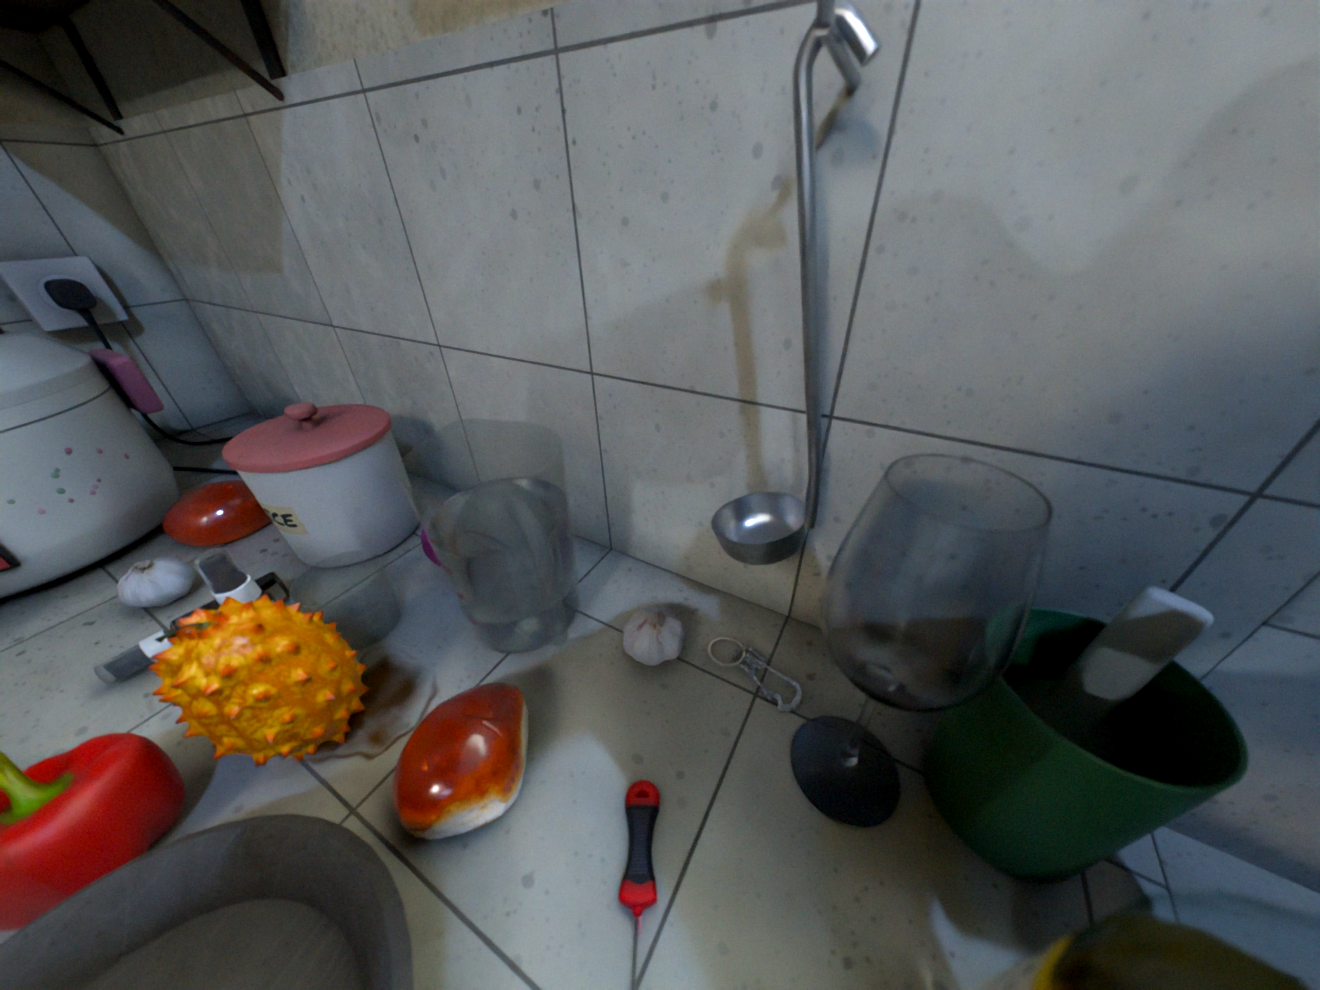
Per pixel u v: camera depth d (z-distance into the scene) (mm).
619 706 337
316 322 557
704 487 378
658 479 400
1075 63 175
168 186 571
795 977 218
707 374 323
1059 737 192
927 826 270
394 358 512
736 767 299
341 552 459
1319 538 208
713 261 282
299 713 266
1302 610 224
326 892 222
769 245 261
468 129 321
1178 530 233
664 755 307
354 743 316
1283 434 197
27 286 575
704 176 260
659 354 335
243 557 488
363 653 380
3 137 551
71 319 611
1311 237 169
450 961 225
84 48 516
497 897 245
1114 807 190
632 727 323
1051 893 243
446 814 249
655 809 271
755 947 227
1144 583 252
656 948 227
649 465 397
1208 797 178
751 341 295
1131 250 193
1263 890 243
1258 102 160
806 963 222
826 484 320
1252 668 247
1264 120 161
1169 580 246
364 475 441
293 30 360
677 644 351
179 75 459
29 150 569
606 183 291
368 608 423
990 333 231
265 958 211
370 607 424
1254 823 289
